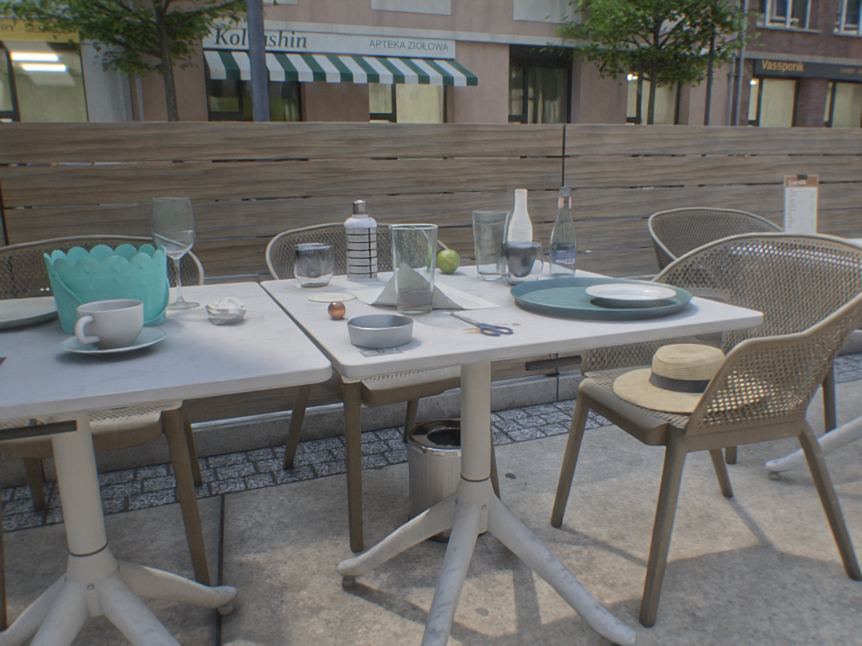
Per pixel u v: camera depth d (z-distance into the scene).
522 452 2.414
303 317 1.186
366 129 2.374
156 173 2.159
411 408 2.396
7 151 1.996
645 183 2.856
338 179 2.377
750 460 2.314
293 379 0.876
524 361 2.826
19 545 1.852
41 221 2.070
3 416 0.763
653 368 1.648
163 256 1.142
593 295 1.313
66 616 1.143
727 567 1.703
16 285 1.823
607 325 1.093
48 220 2.076
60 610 1.146
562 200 1.518
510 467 2.296
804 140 3.131
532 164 2.642
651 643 1.438
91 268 1.051
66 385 0.828
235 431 2.425
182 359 0.935
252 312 1.235
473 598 1.602
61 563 1.765
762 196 3.109
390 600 1.599
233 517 1.992
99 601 1.182
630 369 1.841
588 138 2.708
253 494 2.132
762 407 1.435
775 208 3.154
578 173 2.727
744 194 3.067
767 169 3.087
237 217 2.281
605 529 1.895
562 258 1.531
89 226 2.122
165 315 1.177
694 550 1.782
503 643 1.447
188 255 1.909
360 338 0.976
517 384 2.825
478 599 1.597
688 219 2.695
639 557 1.756
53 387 0.821
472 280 1.540
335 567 1.735
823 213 3.277
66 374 0.874
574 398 2.950
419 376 1.833
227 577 1.698
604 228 2.828
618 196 2.819
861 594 1.582
